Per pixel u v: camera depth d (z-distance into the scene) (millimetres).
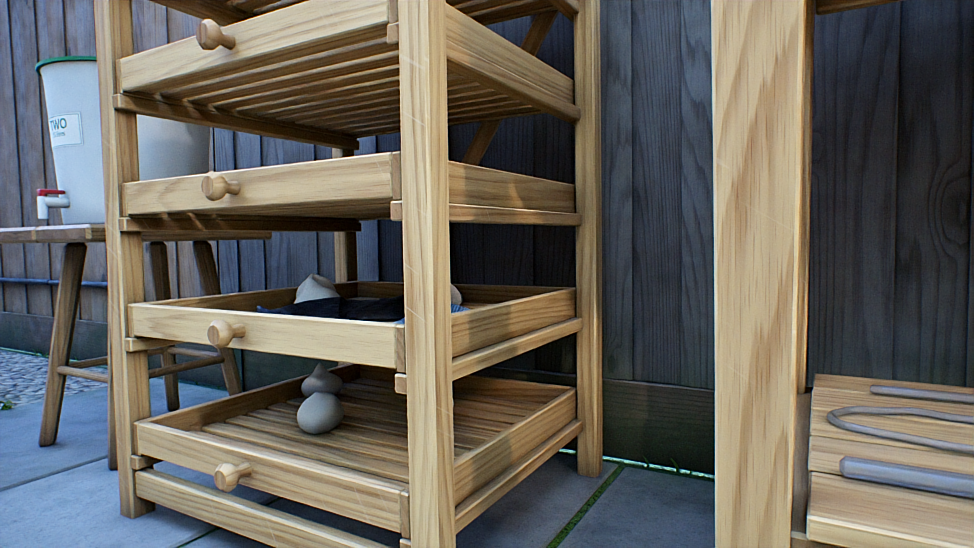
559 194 929
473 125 1199
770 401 406
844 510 404
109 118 828
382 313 864
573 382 1113
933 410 629
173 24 1680
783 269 397
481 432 894
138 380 862
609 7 1038
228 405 978
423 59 552
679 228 1007
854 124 865
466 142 1209
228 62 703
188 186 754
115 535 812
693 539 784
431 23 556
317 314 819
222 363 1258
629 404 1061
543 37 1029
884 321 860
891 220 849
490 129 1092
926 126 827
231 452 741
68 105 1060
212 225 948
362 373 1254
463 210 655
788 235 394
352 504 640
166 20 1688
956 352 825
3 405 1445
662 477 989
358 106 963
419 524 587
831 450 517
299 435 889
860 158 864
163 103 873
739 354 414
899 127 843
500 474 771
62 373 1160
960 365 824
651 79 1015
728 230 413
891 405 649
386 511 616
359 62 728
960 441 534
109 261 849
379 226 1337
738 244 410
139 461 850
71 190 1083
